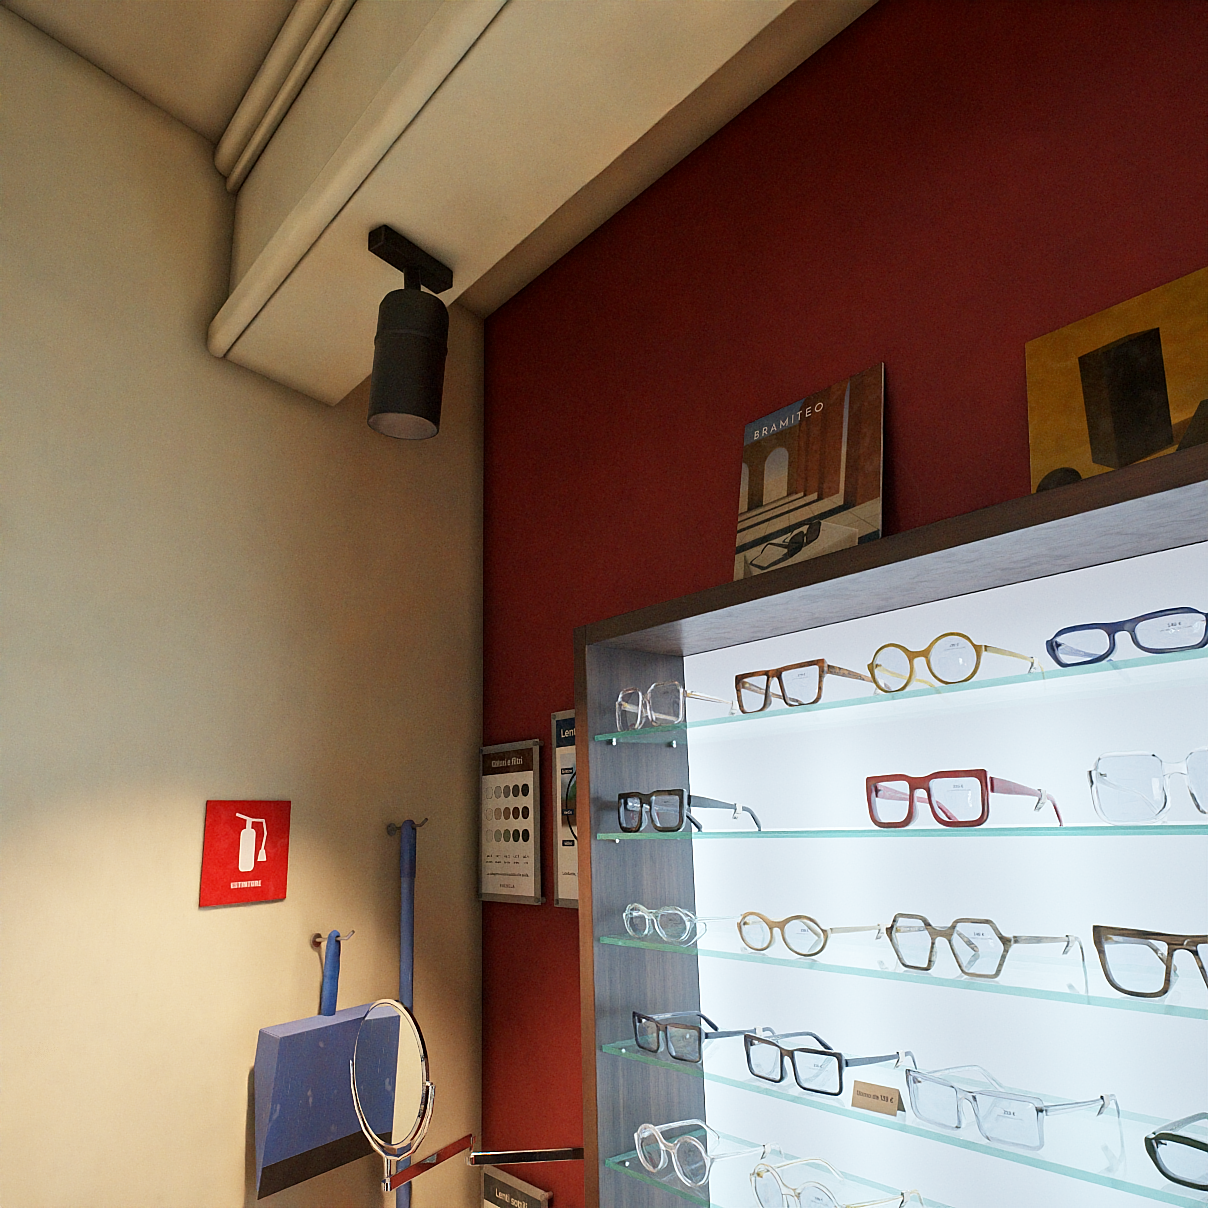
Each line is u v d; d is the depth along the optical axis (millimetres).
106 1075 1199
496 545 1974
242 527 1503
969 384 1143
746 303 1470
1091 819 934
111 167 1403
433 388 1184
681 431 1553
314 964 1491
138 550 1346
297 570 1583
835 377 1310
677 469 1549
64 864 1195
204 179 1544
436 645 1845
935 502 1159
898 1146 1051
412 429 1238
